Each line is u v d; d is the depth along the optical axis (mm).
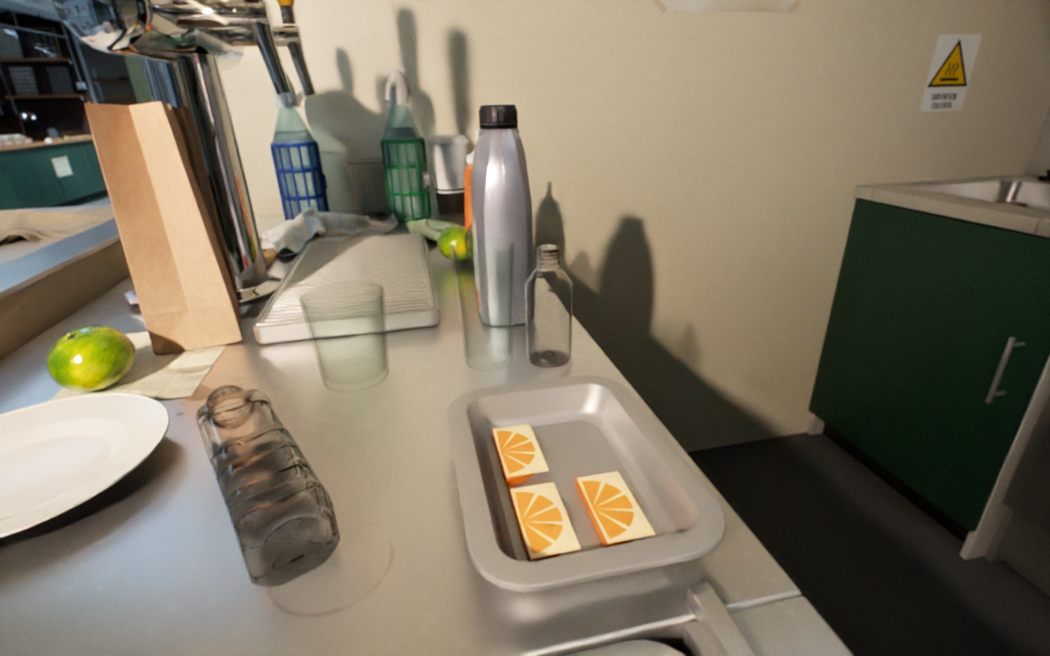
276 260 898
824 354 1795
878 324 1571
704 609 258
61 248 750
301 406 463
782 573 291
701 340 1687
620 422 396
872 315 1588
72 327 643
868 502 1611
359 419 442
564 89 1303
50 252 730
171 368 534
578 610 273
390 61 1198
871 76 1464
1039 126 1650
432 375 509
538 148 1344
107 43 475
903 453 1534
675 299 1607
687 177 1462
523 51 1250
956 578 1355
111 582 296
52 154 6538
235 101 1163
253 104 1173
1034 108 1620
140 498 359
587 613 271
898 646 1193
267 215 1267
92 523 338
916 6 1415
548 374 506
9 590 292
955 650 1182
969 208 1271
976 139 1618
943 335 1378
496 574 258
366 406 460
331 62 1174
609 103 1339
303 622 270
